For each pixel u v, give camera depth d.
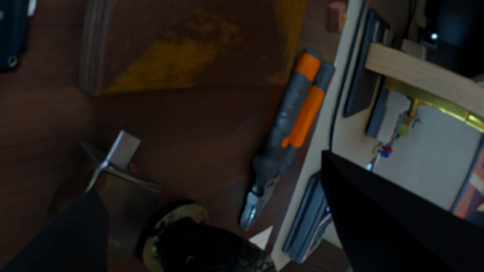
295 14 0.174
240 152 0.238
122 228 0.123
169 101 0.156
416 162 1.799
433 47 1.114
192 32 0.116
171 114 0.161
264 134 0.258
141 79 0.108
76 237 0.051
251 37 0.148
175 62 0.118
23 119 0.090
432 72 0.331
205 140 0.195
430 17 0.759
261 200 0.275
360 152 0.712
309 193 0.425
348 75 0.388
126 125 0.138
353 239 0.053
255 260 0.158
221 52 0.137
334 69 0.255
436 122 1.662
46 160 0.106
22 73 0.082
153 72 0.111
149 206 0.133
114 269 0.167
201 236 0.172
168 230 0.178
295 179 0.373
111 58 0.093
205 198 0.223
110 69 0.095
